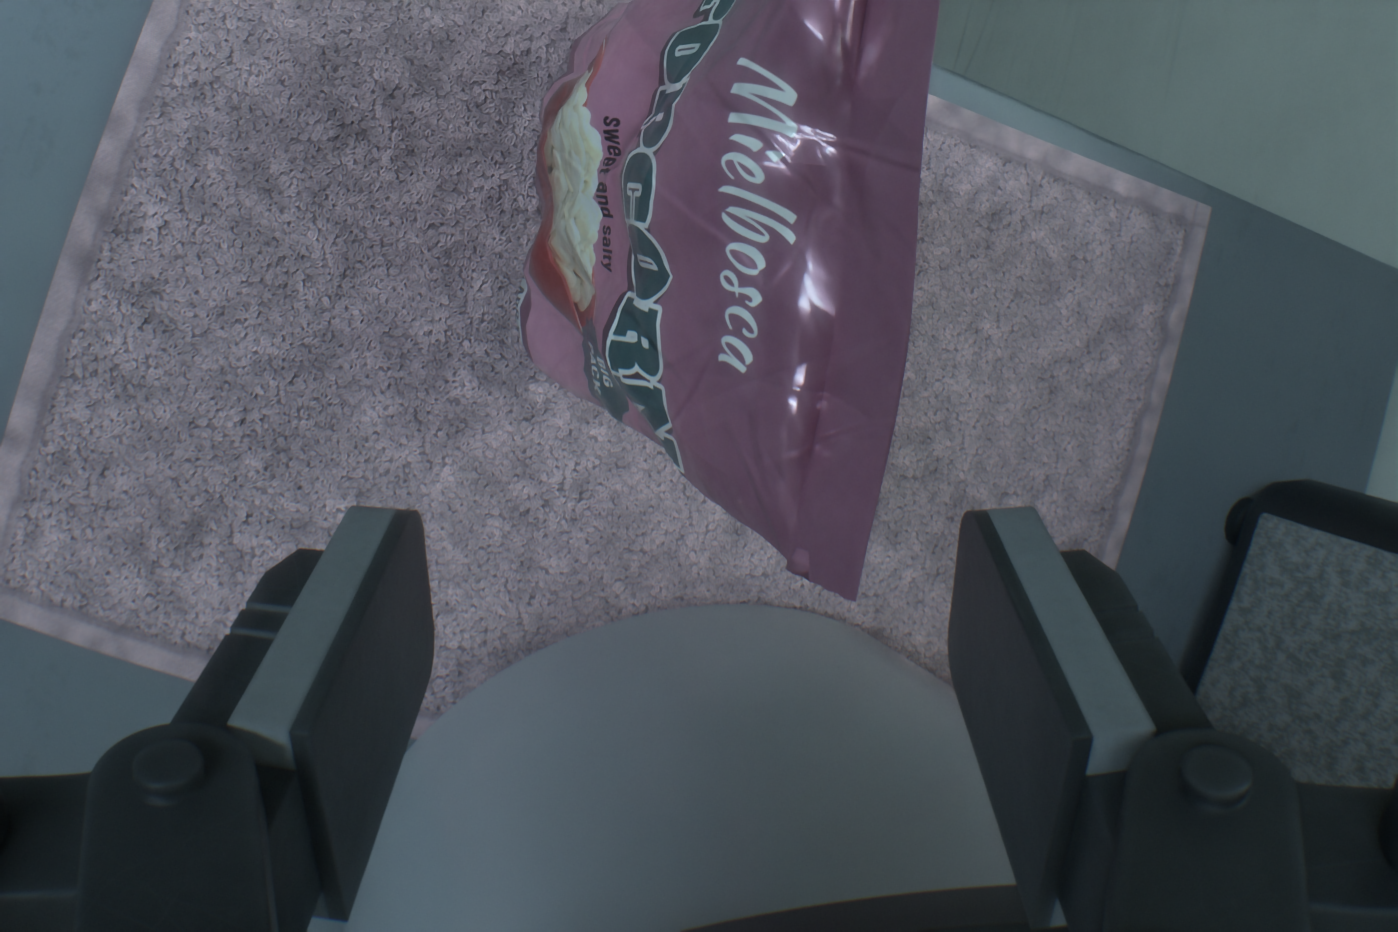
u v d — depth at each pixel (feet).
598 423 1.027
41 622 0.841
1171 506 1.233
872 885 0.496
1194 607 1.228
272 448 0.934
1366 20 1.753
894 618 1.087
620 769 0.690
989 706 0.281
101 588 0.864
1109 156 1.263
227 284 0.945
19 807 0.194
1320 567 1.043
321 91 0.995
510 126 1.043
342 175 0.990
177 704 0.877
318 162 0.985
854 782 0.616
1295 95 1.865
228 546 0.907
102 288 0.909
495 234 1.025
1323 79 1.810
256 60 0.981
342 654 0.252
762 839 0.563
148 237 0.929
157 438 0.904
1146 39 2.371
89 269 0.908
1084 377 1.198
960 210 1.175
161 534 0.890
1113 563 1.181
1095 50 2.546
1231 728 1.031
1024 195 1.203
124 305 0.913
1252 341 1.303
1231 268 1.305
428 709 0.934
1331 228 1.665
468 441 0.989
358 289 0.980
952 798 0.585
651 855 0.575
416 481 0.969
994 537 0.305
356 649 0.261
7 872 0.174
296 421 0.945
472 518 0.978
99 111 0.943
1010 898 0.373
